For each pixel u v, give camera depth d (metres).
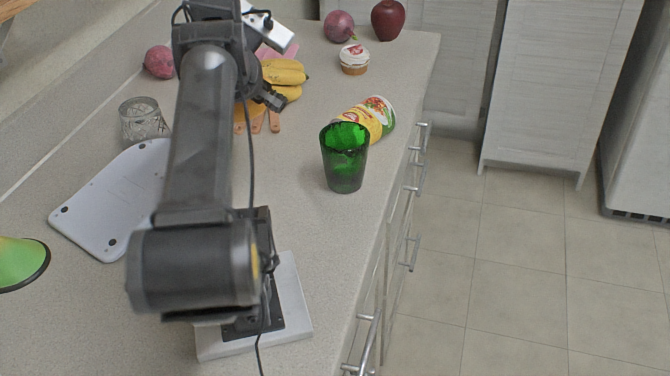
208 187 0.438
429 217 2.248
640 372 1.732
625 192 2.067
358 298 0.818
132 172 0.949
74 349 0.751
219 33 0.584
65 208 0.924
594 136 2.154
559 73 2.047
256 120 1.123
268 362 0.730
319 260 0.858
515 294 1.958
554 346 1.803
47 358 0.742
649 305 1.915
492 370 1.744
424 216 2.253
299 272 0.841
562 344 1.808
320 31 1.429
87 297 0.815
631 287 1.972
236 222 0.418
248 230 0.416
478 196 2.334
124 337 0.763
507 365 1.756
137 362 0.734
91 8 1.145
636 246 2.113
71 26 1.099
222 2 0.643
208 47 0.564
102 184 0.945
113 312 0.794
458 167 2.477
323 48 1.362
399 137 1.088
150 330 0.770
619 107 2.185
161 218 0.416
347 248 0.875
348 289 0.815
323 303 0.798
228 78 0.551
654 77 1.800
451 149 2.574
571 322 1.869
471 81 2.324
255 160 1.043
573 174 2.393
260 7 1.950
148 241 0.403
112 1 1.203
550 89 2.093
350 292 0.811
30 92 1.027
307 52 1.349
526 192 2.347
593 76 2.022
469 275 2.024
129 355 0.742
